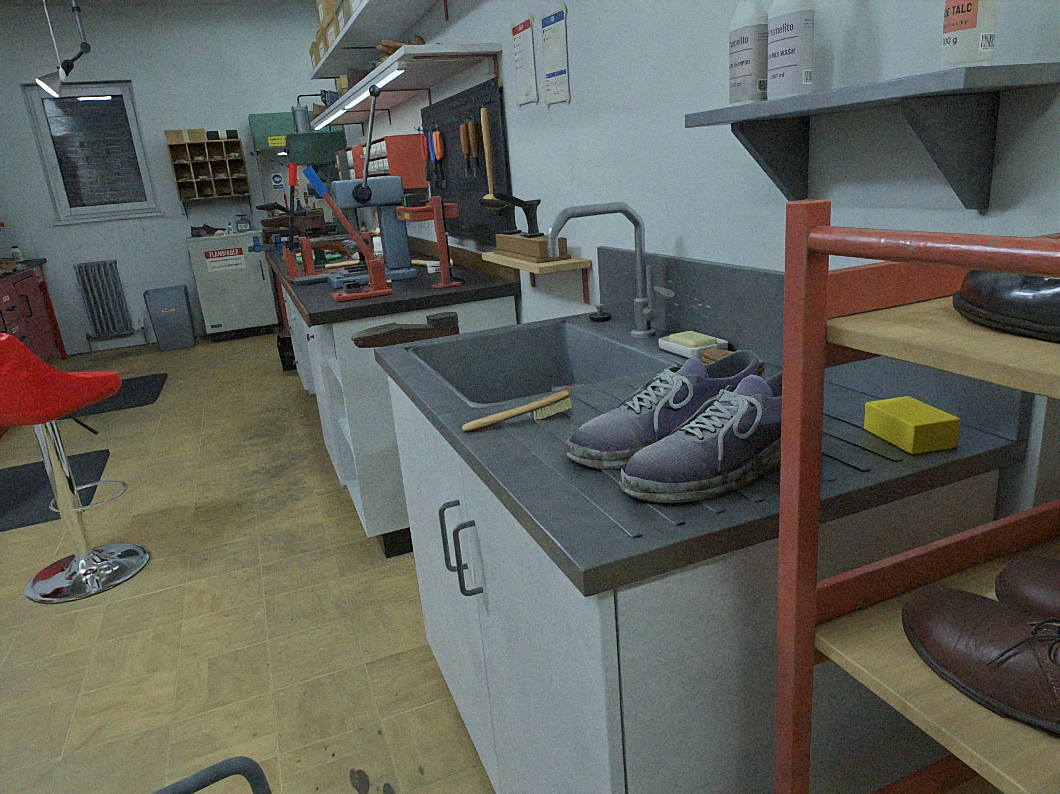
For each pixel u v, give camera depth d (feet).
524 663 3.339
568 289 6.758
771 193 3.998
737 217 4.305
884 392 3.434
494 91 7.359
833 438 3.057
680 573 2.429
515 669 3.517
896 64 3.130
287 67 21.144
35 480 11.485
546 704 3.127
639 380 4.080
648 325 5.046
